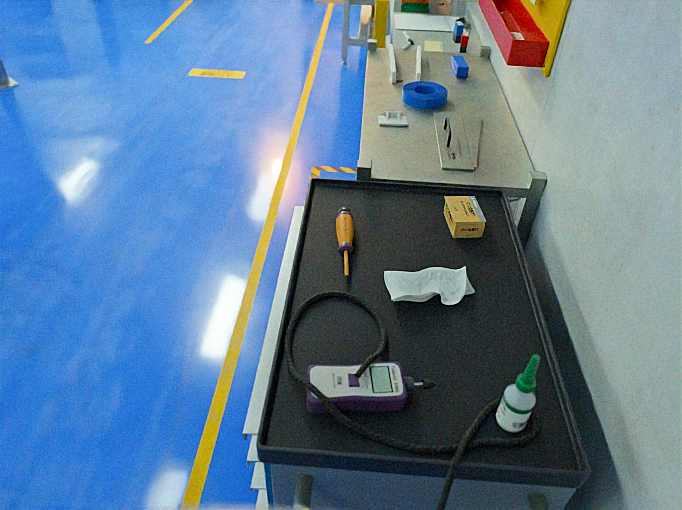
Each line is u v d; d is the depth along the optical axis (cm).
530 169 136.3
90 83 394.7
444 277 103.3
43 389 191.3
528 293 103.0
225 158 318.8
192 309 223.8
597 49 104.4
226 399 190.7
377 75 180.4
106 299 226.5
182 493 164.5
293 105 377.7
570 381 106.2
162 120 353.4
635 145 87.3
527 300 101.3
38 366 198.9
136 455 173.4
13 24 488.8
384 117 154.4
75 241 255.1
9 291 228.1
